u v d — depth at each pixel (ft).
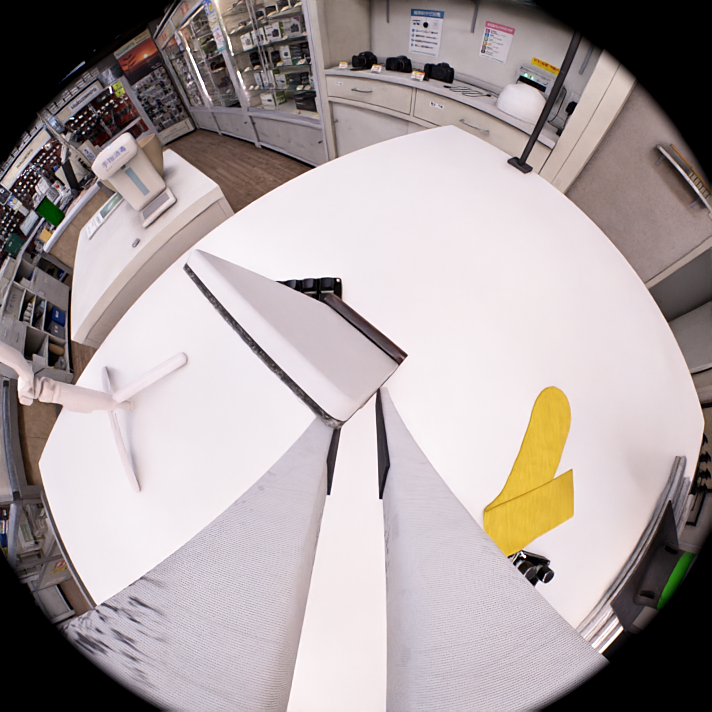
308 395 0.186
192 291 1.050
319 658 0.522
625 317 0.880
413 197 1.141
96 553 0.633
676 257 1.091
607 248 1.034
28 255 3.627
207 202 1.104
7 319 1.878
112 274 0.956
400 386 0.868
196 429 0.859
